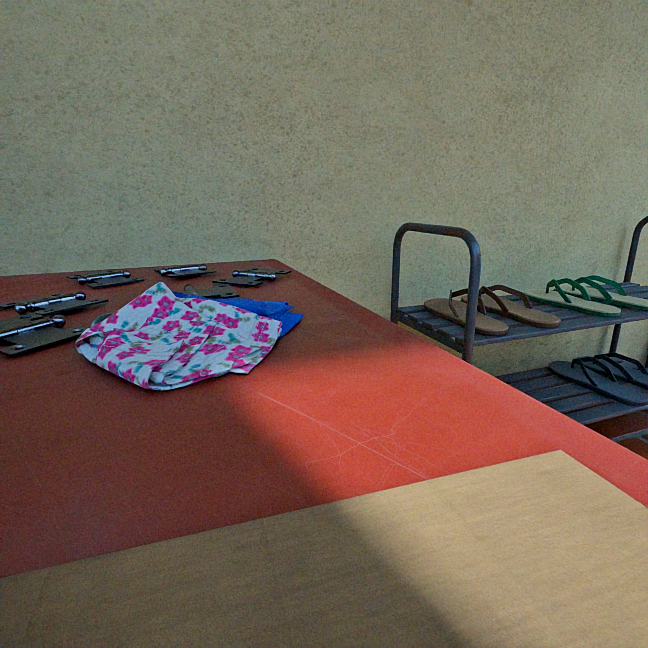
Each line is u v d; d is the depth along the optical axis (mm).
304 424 243
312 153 861
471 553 150
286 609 130
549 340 1248
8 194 707
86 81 701
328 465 206
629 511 168
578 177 1117
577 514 167
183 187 796
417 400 270
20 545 161
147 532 166
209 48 749
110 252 784
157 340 344
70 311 493
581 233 1175
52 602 133
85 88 704
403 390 284
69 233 753
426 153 948
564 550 150
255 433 235
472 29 905
